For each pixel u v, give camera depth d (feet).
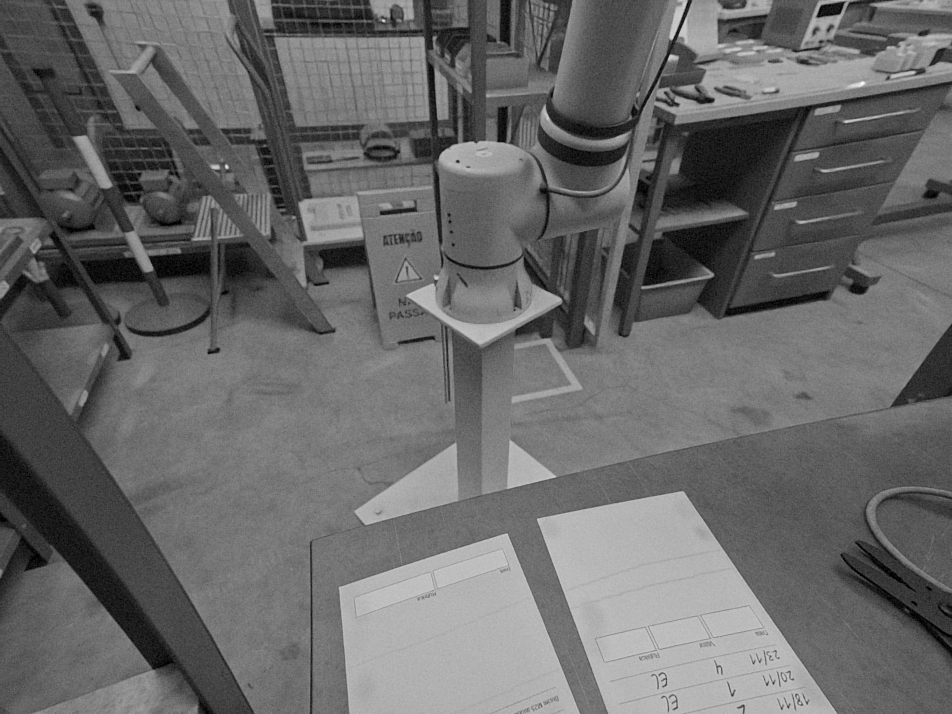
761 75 6.681
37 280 6.978
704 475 1.768
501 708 1.253
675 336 7.490
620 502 1.678
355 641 1.359
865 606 1.465
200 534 5.043
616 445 5.880
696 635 1.382
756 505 1.685
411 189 6.499
